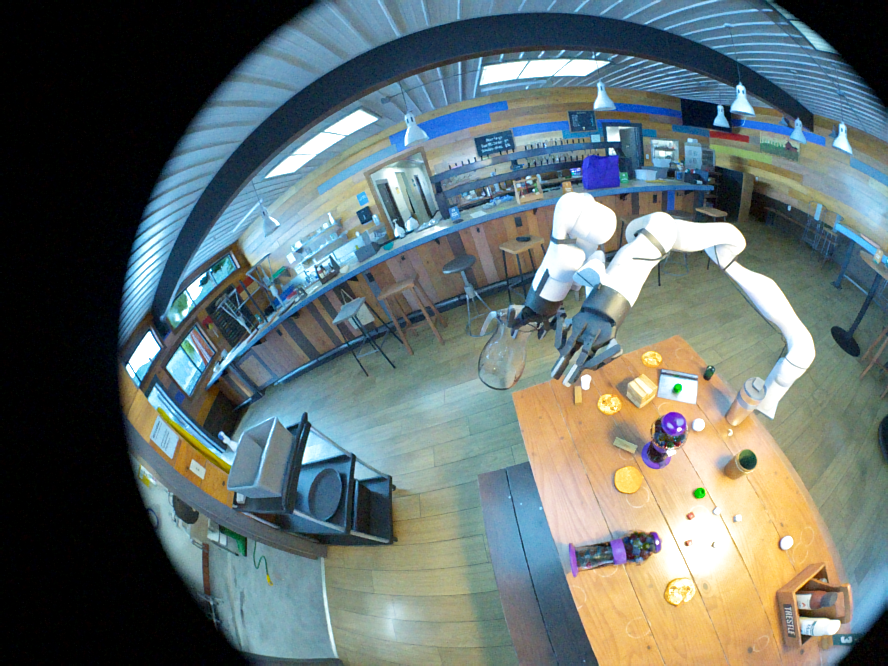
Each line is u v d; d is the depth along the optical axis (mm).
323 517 858
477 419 1811
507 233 2578
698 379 862
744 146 3430
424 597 927
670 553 491
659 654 279
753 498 515
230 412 2288
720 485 581
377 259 2064
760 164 3340
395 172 5100
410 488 1470
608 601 435
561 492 685
